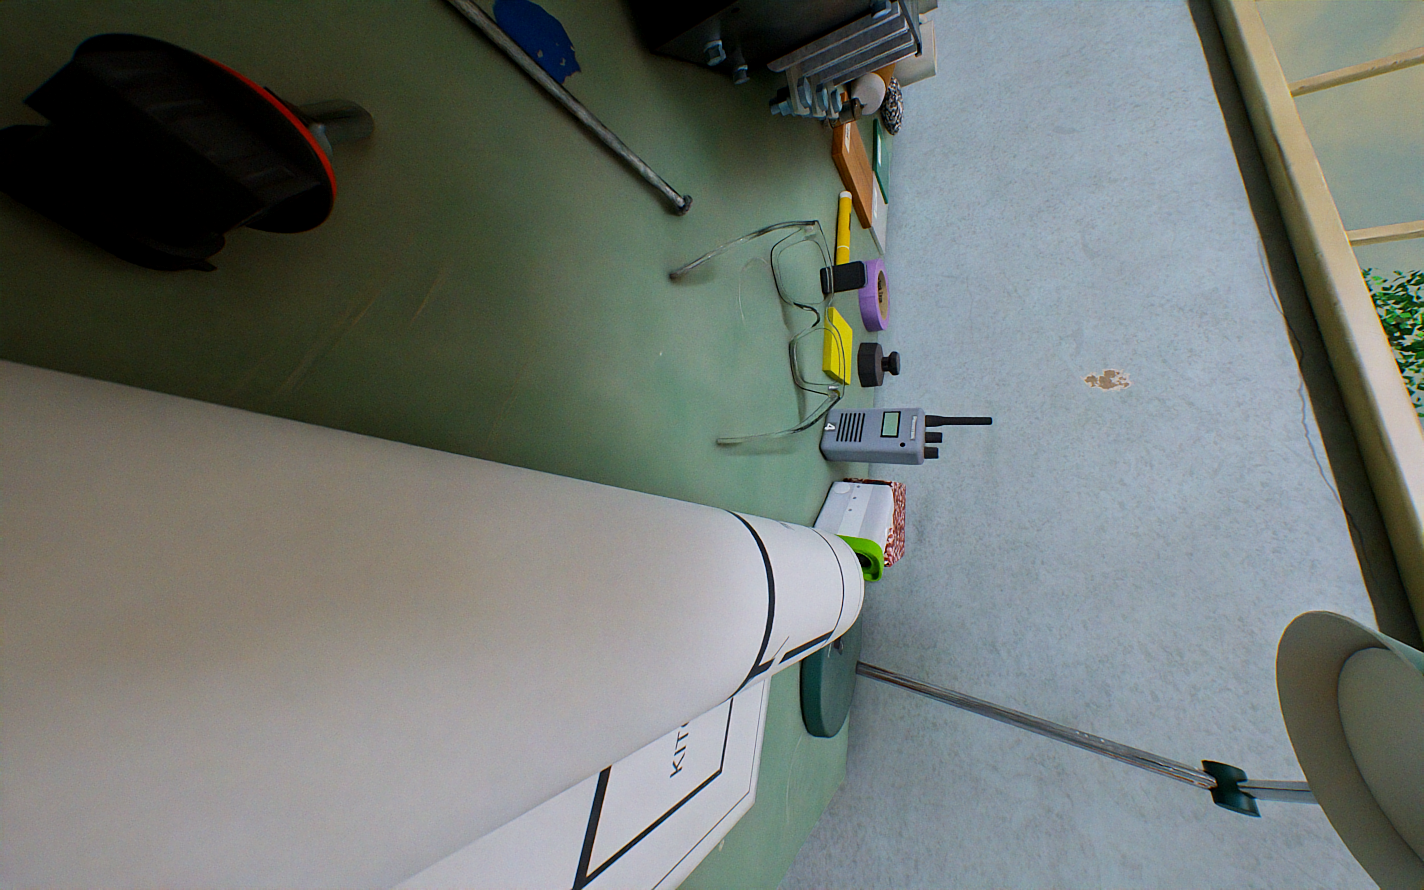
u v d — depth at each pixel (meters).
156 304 0.079
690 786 0.225
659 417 0.206
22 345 0.068
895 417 0.395
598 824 0.170
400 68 0.114
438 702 0.063
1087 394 0.549
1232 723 0.394
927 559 0.566
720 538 0.151
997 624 0.505
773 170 0.328
